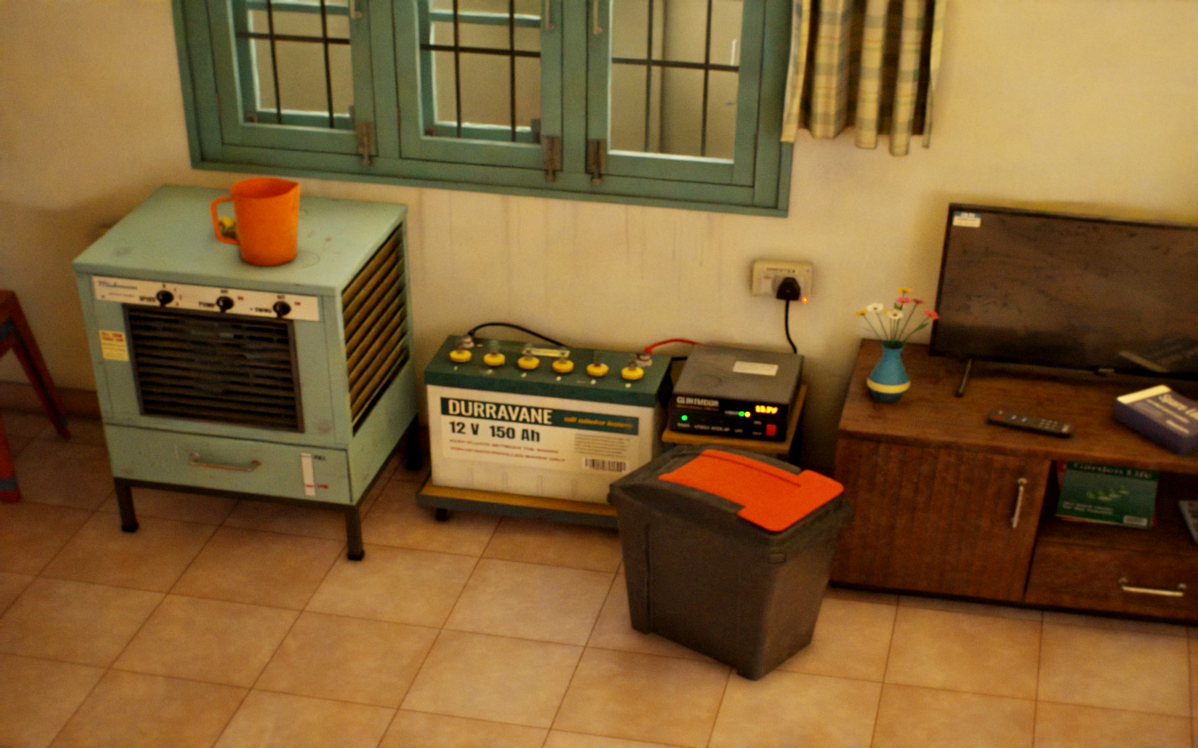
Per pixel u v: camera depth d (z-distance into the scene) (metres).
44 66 4.312
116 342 4.092
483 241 4.364
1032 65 3.841
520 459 4.377
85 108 4.360
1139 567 3.988
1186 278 3.873
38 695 3.874
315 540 4.417
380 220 4.188
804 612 3.947
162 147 4.383
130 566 4.308
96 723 3.796
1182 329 3.947
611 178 4.202
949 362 4.199
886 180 4.066
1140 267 3.880
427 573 4.299
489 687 3.923
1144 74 3.804
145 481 4.328
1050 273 3.930
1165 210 3.976
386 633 4.090
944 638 4.091
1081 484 4.213
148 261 3.984
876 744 3.766
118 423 4.234
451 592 4.233
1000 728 3.812
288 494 4.249
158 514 4.509
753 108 4.032
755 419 4.132
